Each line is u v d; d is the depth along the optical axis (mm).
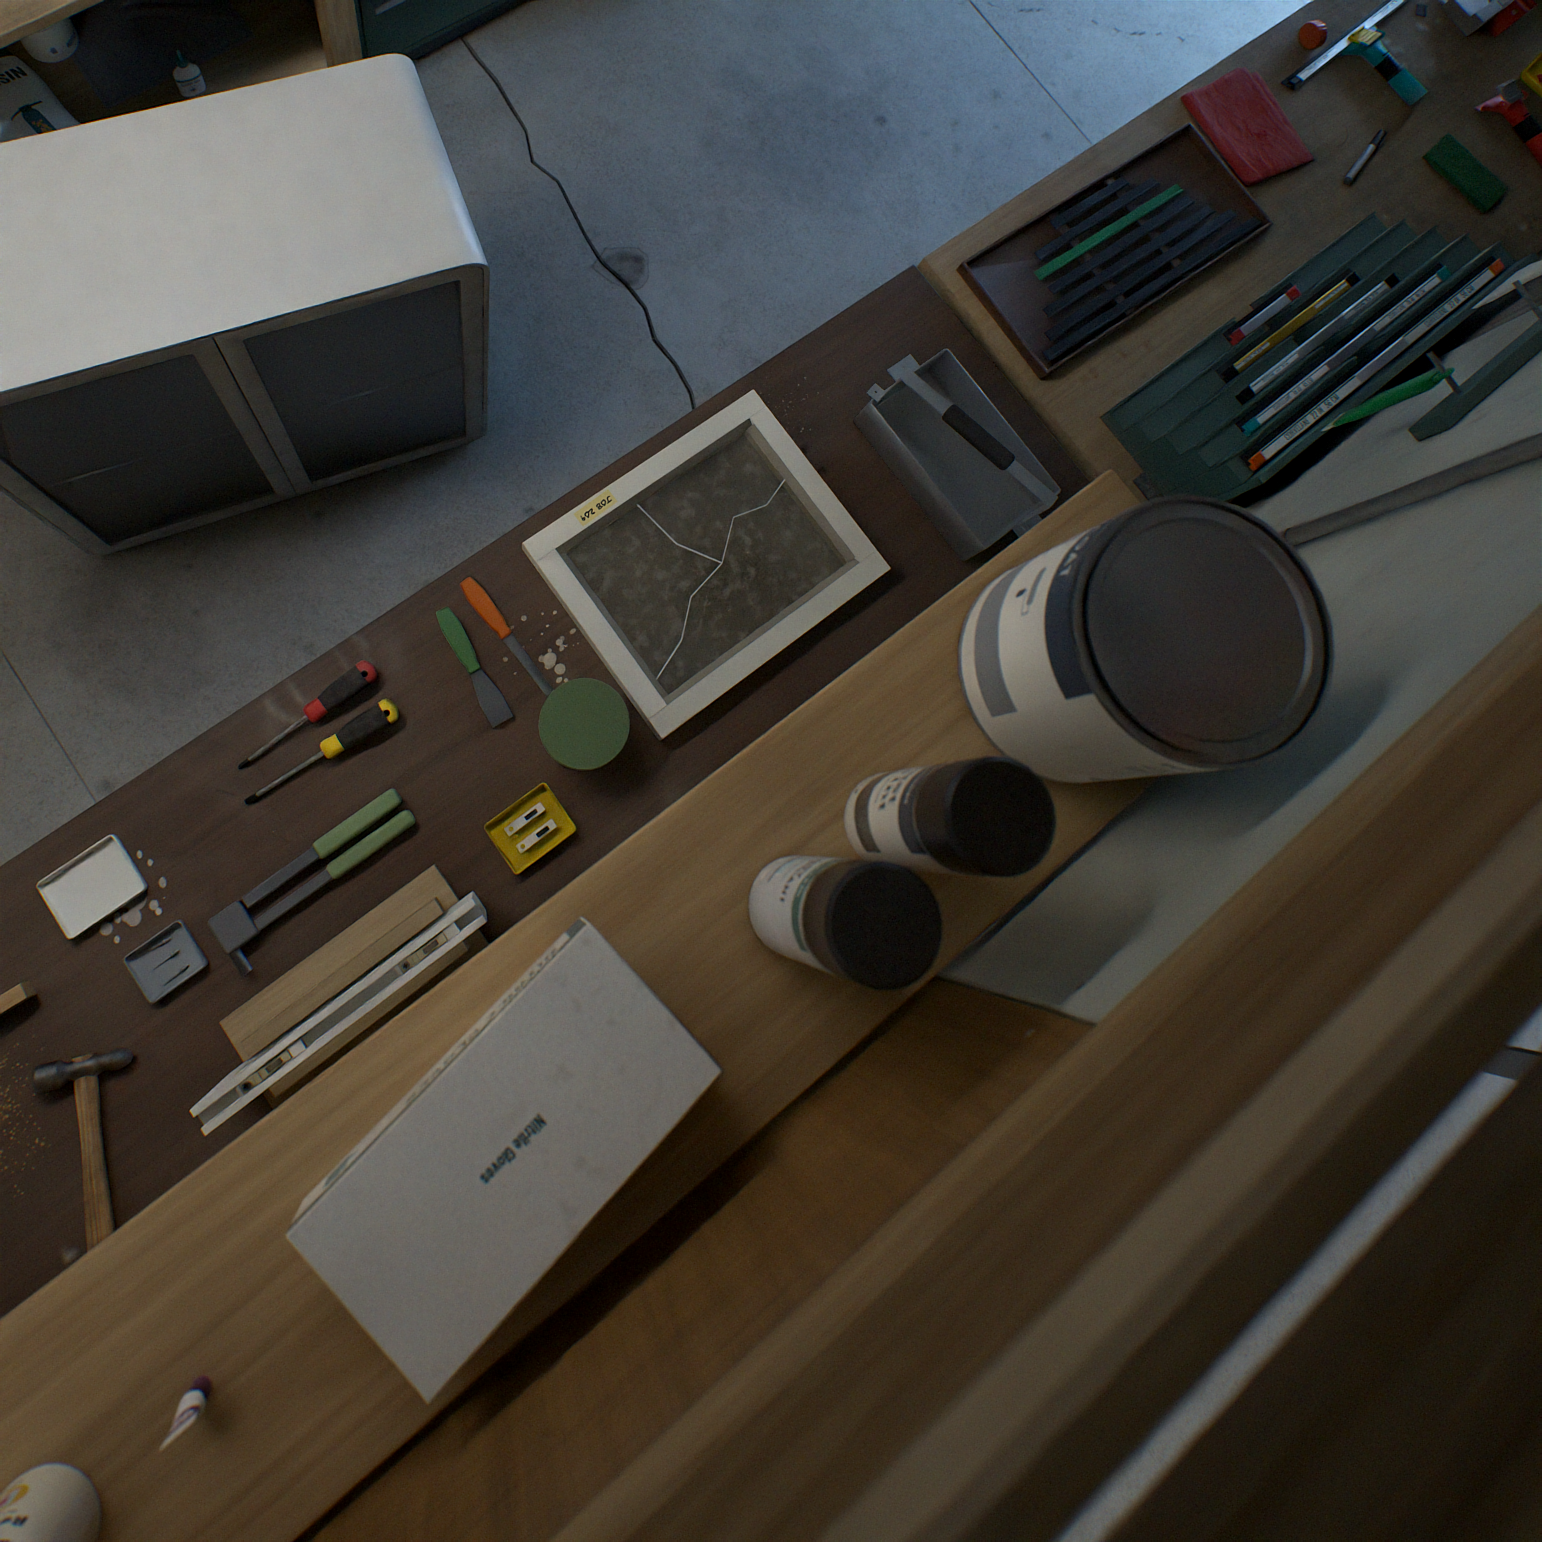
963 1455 254
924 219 2974
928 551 1770
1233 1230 265
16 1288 1368
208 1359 728
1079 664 736
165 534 2478
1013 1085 641
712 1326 623
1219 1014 553
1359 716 780
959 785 687
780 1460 480
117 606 2456
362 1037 1472
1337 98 2113
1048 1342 268
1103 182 1981
